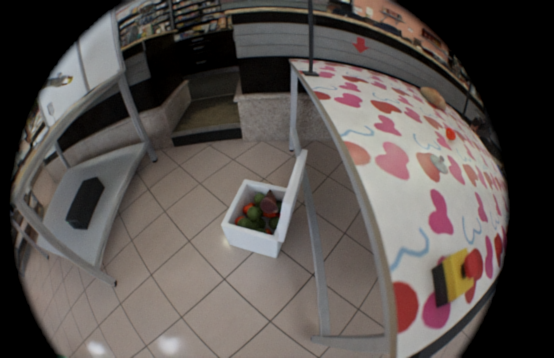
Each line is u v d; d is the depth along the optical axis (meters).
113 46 0.580
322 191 1.198
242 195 0.985
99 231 0.840
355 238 1.000
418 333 0.149
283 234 0.746
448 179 0.301
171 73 1.342
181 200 1.226
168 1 1.202
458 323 0.124
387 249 0.231
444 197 0.272
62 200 1.054
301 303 0.833
